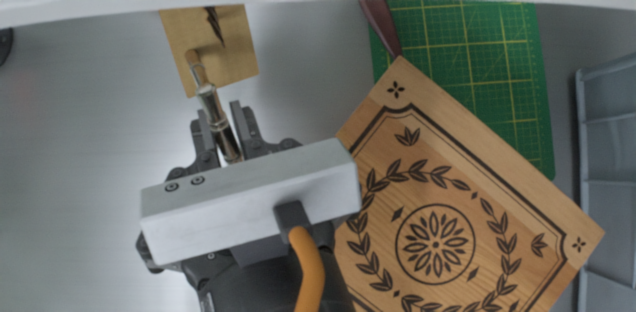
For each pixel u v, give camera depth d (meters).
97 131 0.691
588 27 0.691
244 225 0.233
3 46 0.681
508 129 0.689
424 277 0.543
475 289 0.543
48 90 0.691
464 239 0.544
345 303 0.266
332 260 0.283
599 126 0.633
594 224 0.543
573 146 0.691
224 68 0.438
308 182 0.231
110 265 0.691
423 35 0.689
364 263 0.543
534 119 0.689
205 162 0.332
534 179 0.542
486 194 0.542
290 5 0.691
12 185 0.691
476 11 0.689
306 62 0.691
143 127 0.691
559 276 0.543
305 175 0.231
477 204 0.542
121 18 0.691
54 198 0.691
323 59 0.691
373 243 0.543
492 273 0.543
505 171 0.542
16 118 0.691
